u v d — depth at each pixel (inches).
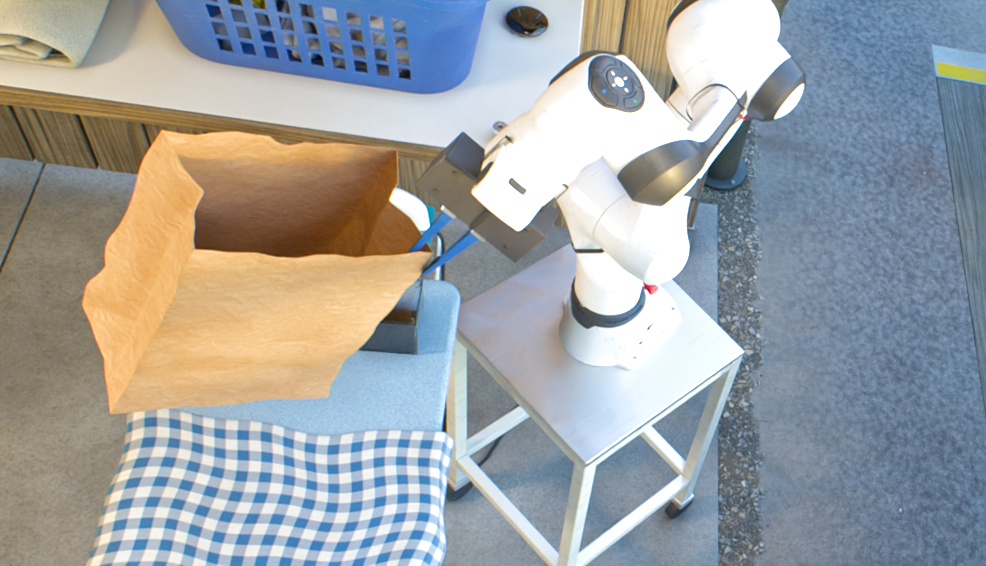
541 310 79.32
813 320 122.40
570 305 76.70
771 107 63.17
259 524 59.95
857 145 138.85
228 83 73.31
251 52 74.98
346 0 68.99
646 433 99.65
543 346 77.85
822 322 122.64
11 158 100.71
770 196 129.95
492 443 103.12
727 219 126.12
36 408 92.32
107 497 58.62
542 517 100.89
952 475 117.37
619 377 78.43
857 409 118.02
